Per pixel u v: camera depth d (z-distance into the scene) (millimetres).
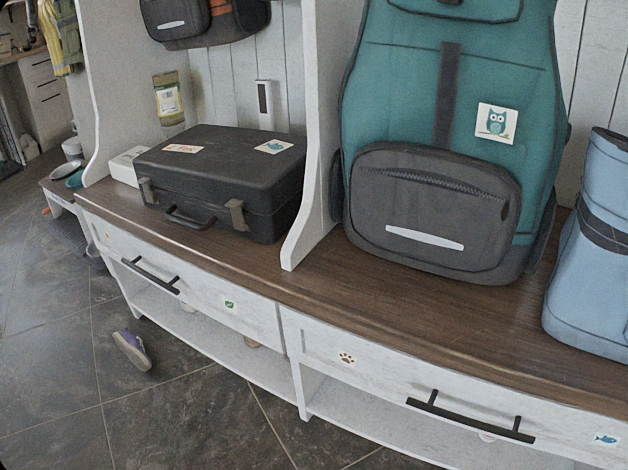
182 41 736
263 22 721
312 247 557
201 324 925
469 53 339
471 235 407
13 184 2008
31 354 875
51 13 1059
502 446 613
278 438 744
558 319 376
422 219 428
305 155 593
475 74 346
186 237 595
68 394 783
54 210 1518
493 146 369
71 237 1399
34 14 1867
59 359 877
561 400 347
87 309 1059
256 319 596
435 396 453
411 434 667
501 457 593
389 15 360
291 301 497
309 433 755
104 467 632
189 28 657
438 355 410
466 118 372
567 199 636
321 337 527
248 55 836
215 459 692
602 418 328
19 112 2430
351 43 482
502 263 452
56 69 1272
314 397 752
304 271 520
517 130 352
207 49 886
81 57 1023
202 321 934
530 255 439
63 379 820
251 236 575
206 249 567
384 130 421
